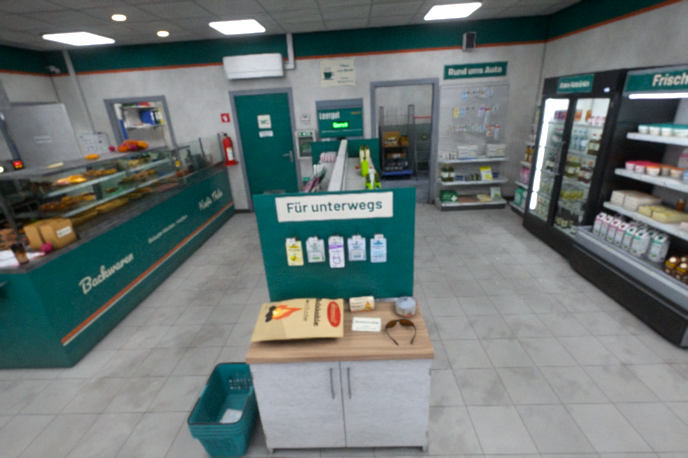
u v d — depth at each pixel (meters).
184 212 4.265
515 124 5.355
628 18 3.446
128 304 3.165
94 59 5.151
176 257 4.031
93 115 5.469
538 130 4.082
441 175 5.423
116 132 5.554
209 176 5.043
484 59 5.015
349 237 1.710
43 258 2.337
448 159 5.235
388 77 5.142
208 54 5.084
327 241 1.722
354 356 1.480
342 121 5.386
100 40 4.476
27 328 2.396
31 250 2.498
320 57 5.061
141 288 3.362
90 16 3.543
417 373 1.535
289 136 5.517
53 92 5.296
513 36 4.891
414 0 3.693
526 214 4.465
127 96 5.344
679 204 2.768
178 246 4.087
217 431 1.674
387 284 1.810
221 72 5.175
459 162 5.548
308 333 1.535
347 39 4.961
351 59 5.059
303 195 1.631
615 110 2.922
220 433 1.678
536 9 4.445
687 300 2.232
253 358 1.499
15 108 4.452
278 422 1.681
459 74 5.097
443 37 4.919
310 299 1.705
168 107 5.392
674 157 2.917
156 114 7.569
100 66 5.186
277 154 5.634
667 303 2.366
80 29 4.028
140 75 5.221
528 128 5.373
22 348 2.469
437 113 5.313
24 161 4.724
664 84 2.468
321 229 1.697
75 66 5.196
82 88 5.316
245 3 3.430
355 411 1.638
